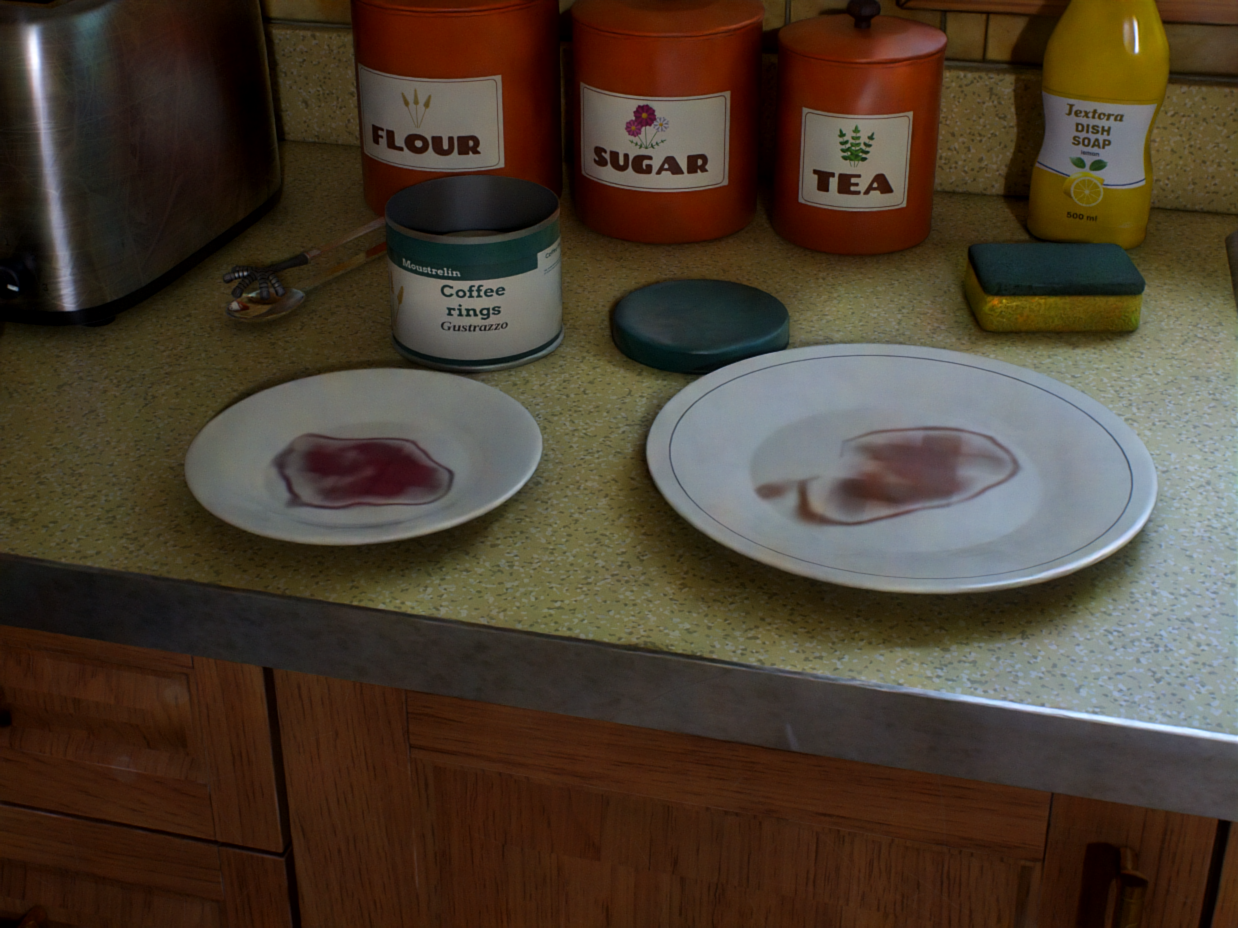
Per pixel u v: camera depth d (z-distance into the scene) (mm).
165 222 1079
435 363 993
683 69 1105
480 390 927
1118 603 771
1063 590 781
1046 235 1150
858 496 845
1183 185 1194
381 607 776
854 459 880
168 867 936
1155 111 1099
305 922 926
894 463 874
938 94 1116
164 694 889
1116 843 765
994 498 843
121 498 867
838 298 1076
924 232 1153
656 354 987
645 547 818
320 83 1337
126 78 1023
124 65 1020
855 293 1083
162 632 810
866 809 794
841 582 755
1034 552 785
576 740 823
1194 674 723
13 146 993
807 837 820
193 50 1087
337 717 857
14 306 1039
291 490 859
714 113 1124
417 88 1146
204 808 910
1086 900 783
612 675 750
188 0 1078
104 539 832
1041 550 786
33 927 967
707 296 1047
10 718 931
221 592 790
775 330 1000
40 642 890
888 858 812
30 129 988
